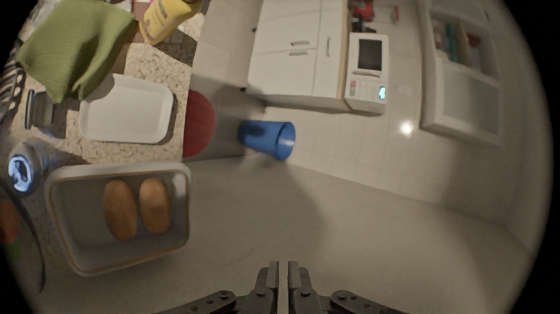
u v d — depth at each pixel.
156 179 0.299
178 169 0.298
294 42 0.978
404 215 0.743
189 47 0.304
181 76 0.316
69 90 0.125
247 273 0.355
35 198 0.089
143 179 0.299
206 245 0.424
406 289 0.280
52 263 0.097
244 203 0.718
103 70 0.164
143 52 0.228
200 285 0.289
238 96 1.428
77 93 0.140
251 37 1.323
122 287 0.200
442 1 0.466
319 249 0.477
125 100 0.229
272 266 0.104
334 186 1.122
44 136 0.104
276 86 1.140
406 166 1.051
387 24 0.930
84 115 0.166
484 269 0.200
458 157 0.774
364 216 0.719
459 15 0.345
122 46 0.184
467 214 0.711
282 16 1.032
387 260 0.412
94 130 0.191
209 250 0.407
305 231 0.571
